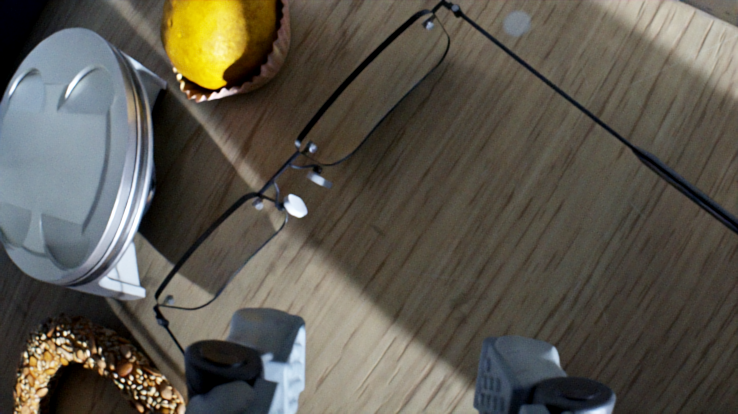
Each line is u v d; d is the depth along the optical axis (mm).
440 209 171
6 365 161
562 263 157
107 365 143
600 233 159
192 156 196
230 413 57
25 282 181
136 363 148
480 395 96
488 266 161
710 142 164
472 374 146
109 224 142
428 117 186
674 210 157
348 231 173
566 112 178
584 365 141
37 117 166
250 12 181
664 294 147
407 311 158
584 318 148
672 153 165
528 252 160
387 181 178
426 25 175
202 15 173
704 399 128
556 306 151
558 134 175
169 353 160
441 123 184
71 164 154
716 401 127
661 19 185
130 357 148
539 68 186
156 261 178
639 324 144
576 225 161
